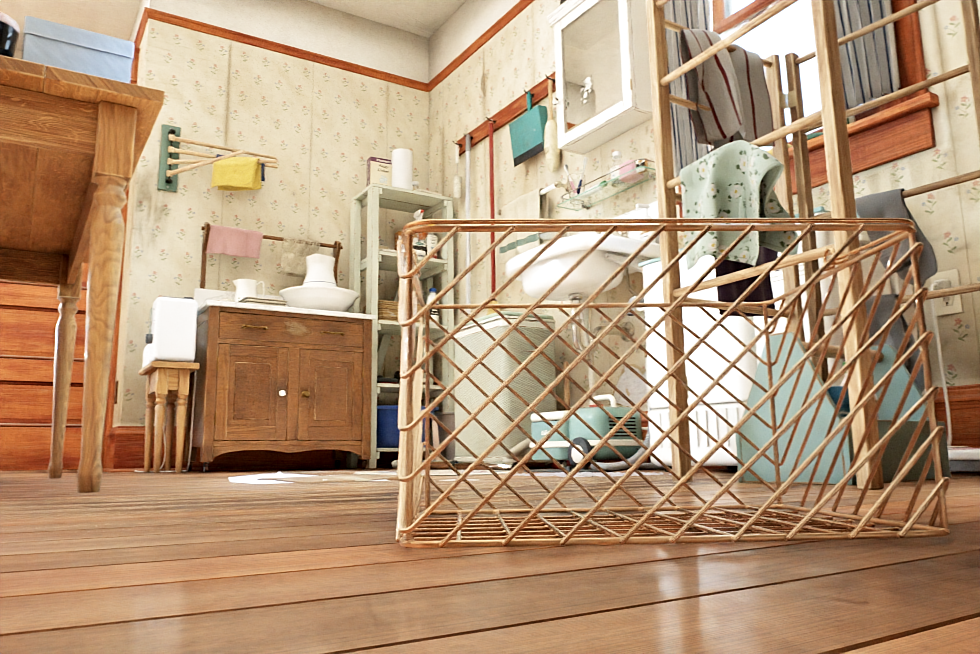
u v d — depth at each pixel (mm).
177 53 3845
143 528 623
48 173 1769
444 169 4374
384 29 4529
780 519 596
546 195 3423
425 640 236
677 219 470
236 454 3683
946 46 1981
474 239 4017
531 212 3440
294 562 411
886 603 277
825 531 470
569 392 3061
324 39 4304
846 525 508
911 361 1527
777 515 627
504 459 2967
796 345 1298
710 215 1333
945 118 1970
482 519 650
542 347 453
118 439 3417
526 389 3057
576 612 272
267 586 335
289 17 4209
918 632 236
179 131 3771
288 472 2884
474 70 4162
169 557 437
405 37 4600
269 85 4085
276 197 4011
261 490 1331
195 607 289
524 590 317
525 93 3667
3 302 3660
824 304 614
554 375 3143
